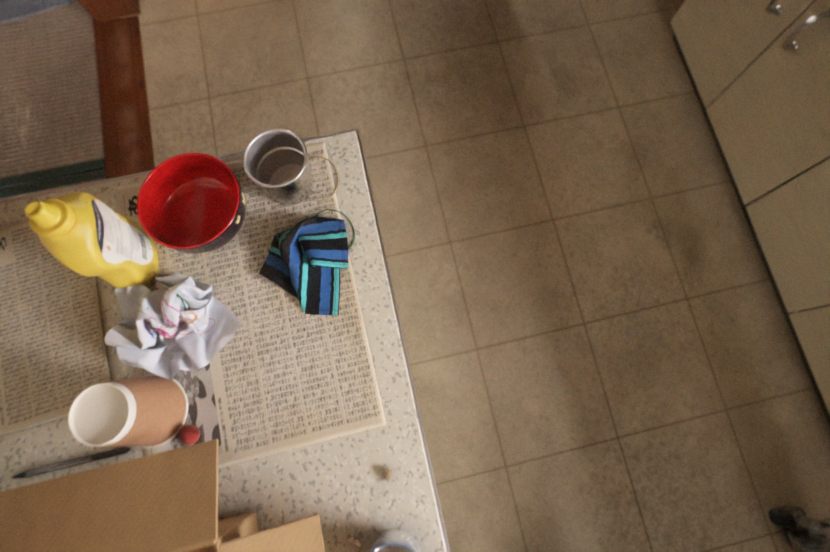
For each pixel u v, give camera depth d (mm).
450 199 1465
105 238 578
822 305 1304
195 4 1619
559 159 1500
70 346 658
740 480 1288
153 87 1544
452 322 1379
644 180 1487
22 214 707
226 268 691
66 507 523
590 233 1445
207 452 544
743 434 1316
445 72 1568
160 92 1540
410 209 1457
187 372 657
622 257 1429
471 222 1449
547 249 1432
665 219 1458
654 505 1272
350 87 1551
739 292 1408
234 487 624
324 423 644
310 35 1595
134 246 638
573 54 1589
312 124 1519
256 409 647
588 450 1302
